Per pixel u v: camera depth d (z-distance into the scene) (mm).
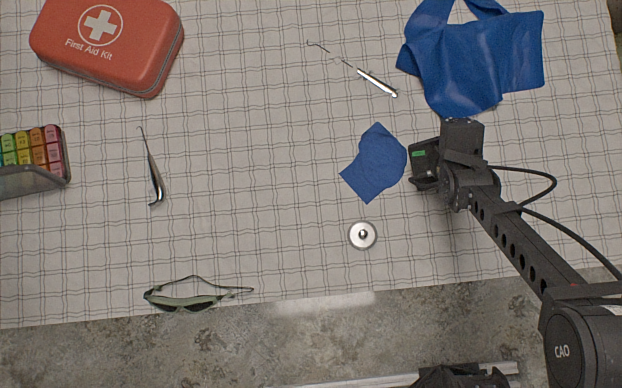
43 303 936
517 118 1002
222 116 999
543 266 491
